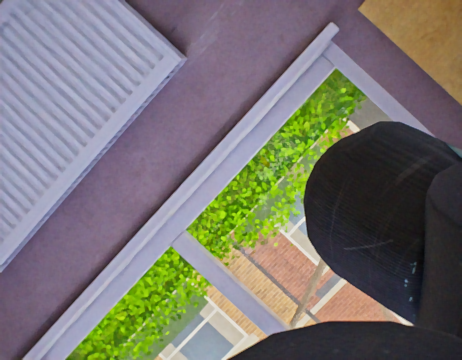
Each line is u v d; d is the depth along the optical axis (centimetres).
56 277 301.6
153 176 291.9
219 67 284.2
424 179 13.2
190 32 284.4
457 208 12.2
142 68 279.7
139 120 290.5
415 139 14.1
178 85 287.0
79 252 299.2
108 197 295.2
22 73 285.6
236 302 307.3
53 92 284.6
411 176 13.3
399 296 13.2
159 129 289.7
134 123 290.9
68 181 287.0
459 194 12.5
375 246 13.3
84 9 279.7
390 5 271.2
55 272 301.5
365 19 274.9
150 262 310.2
